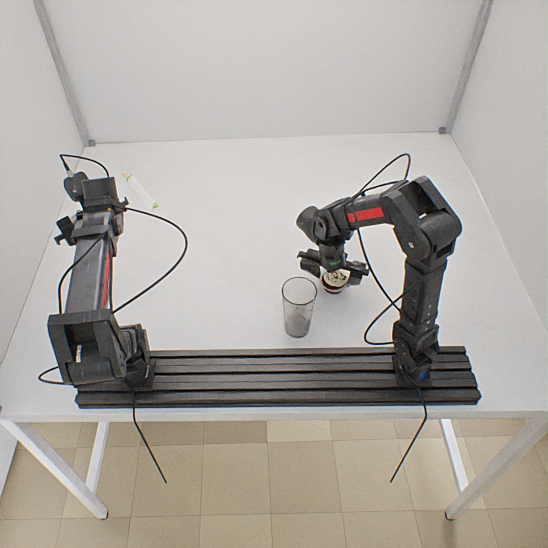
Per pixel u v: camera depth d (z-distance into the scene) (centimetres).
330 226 99.1
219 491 178.4
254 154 163.7
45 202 140.0
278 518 171.4
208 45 146.0
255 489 178.2
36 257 133.6
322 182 152.2
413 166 155.0
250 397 101.3
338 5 137.0
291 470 182.0
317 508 172.9
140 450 190.0
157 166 162.2
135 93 158.2
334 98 158.4
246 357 108.5
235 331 117.1
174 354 109.2
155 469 184.9
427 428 189.7
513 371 106.4
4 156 118.3
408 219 76.5
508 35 125.8
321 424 193.0
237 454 187.0
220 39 144.6
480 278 123.8
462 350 106.0
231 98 159.0
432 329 92.4
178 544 167.7
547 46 109.0
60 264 134.8
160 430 194.9
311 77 153.1
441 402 101.0
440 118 163.3
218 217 144.1
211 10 138.5
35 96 135.5
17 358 115.3
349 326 116.3
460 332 113.6
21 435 116.9
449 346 106.8
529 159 117.5
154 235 140.5
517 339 111.6
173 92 157.7
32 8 135.1
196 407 104.3
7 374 112.6
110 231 82.4
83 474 185.1
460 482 156.3
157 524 172.2
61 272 132.8
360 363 105.4
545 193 111.3
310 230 105.6
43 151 139.6
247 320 119.1
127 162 164.5
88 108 162.5
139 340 96.9
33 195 132.8
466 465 179.8
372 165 156.4
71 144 160.5
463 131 155.2
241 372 105.8
